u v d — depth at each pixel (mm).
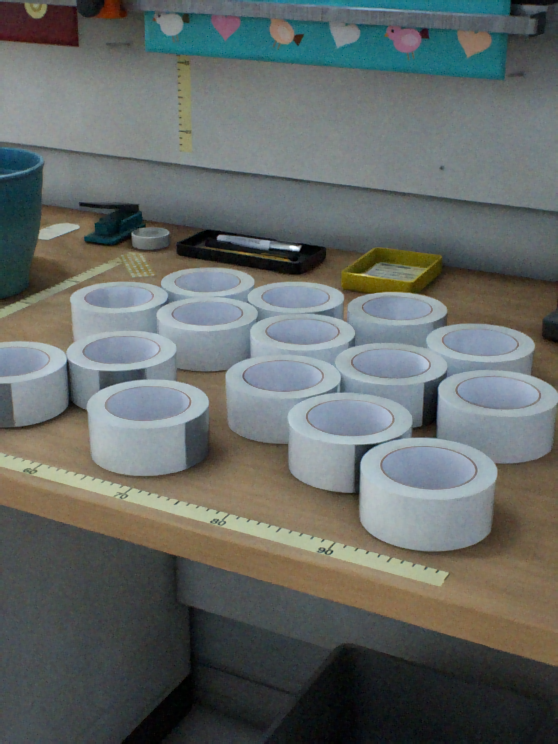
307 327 1358
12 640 1689
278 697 2129
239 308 1387
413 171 1662
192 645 2193
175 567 2066
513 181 1600
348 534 1012
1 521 1618
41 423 1213
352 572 958
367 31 1463
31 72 1910
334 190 1751
